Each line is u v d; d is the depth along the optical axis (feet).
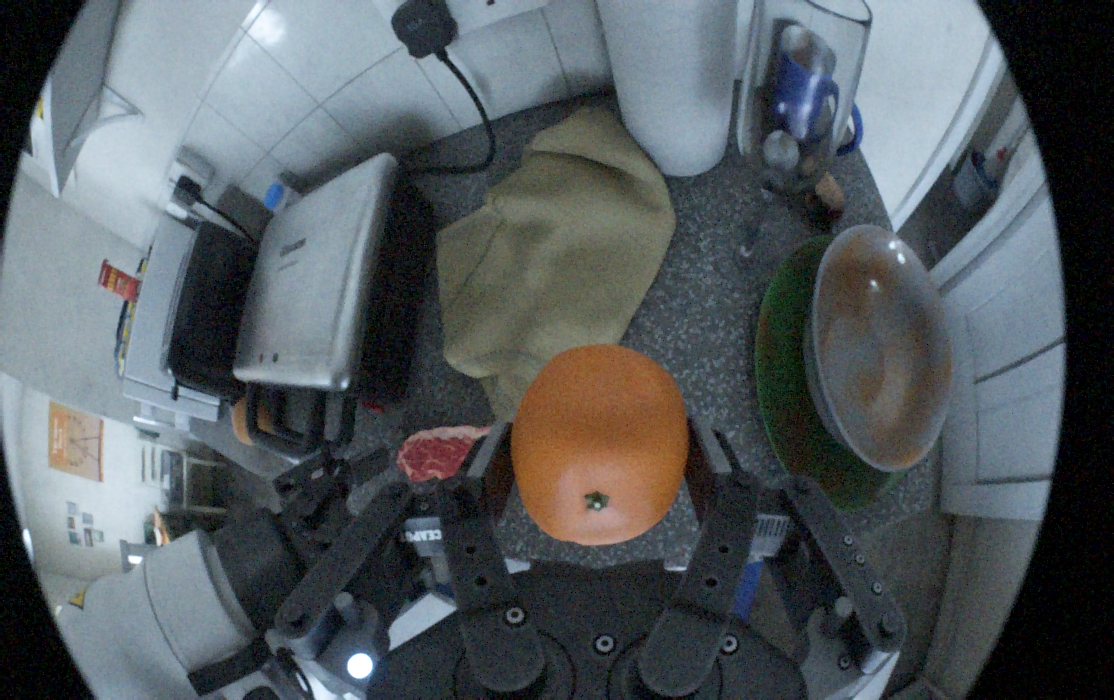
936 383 0.363
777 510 0.231
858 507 0.488
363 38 0.840
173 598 0.223
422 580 0.568
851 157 0.706
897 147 0.828
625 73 0.705
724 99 0.670
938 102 0.435
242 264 1.347
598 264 0.906
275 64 0.812
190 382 1.065
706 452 0.316
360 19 0.766
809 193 0.726
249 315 1.058
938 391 0.350
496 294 1.026
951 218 2.060
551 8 0.808
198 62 0.626
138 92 0.511
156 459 5.054
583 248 0.937
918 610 1.307
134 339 0.998
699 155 0.836
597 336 0.835
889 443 0.450
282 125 1.105
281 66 0.832
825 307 0.628
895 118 0.701
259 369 0.935
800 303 0.695
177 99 0.711
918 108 0.559
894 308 0.517
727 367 0.766
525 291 0.956
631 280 0.865
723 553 0.185
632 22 0.538
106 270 0.803
